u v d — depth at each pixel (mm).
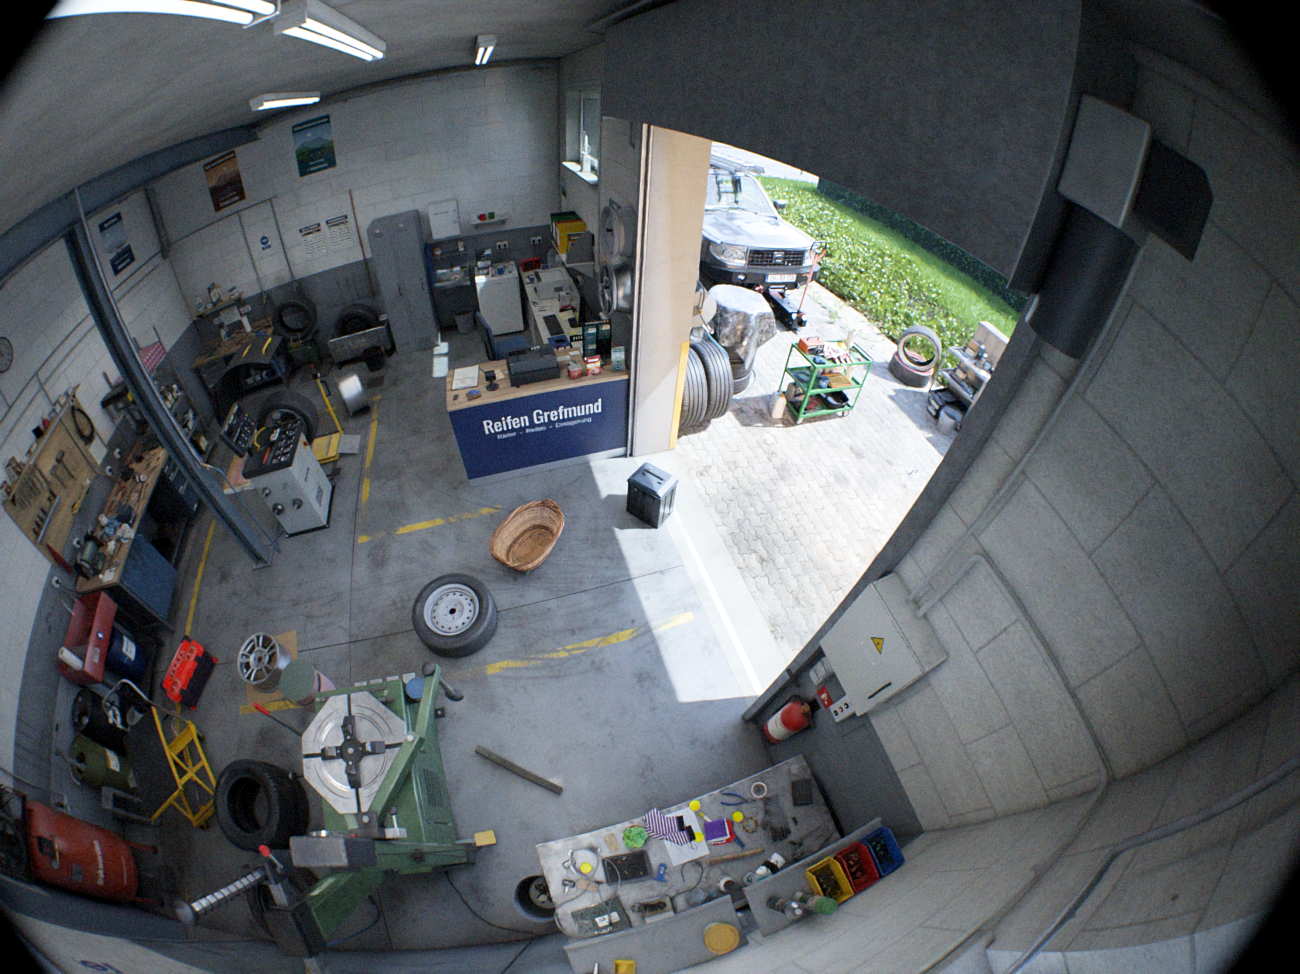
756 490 4178
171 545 3066
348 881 1204
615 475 4219
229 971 631
